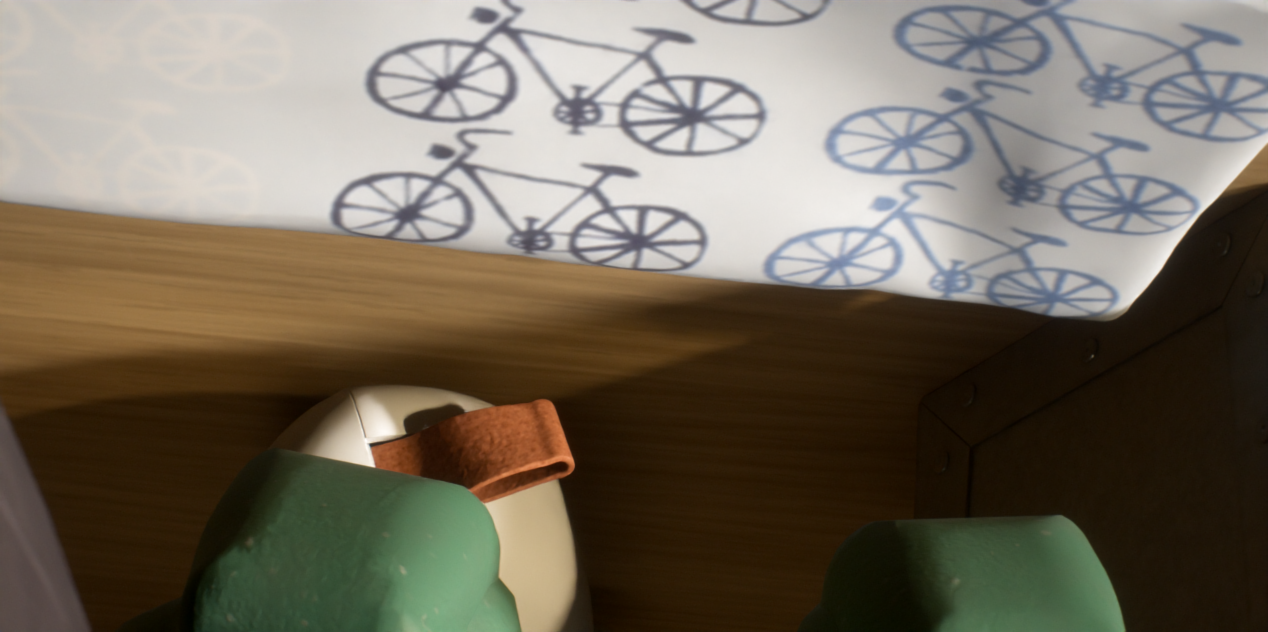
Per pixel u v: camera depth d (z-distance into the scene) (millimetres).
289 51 365
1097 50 353
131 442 514
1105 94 363
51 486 533
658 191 393
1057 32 350
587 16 359
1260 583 396
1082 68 358
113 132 381
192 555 562
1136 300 442
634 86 372
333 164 387
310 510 156
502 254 446
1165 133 370
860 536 161
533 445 444
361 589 153
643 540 548
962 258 410
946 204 398
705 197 394
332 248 445
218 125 380
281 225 398
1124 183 383
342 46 364
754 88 373
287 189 391
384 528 156
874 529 161
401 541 155
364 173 388
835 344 471
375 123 379
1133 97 363
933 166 389
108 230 442
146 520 546
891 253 408
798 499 528
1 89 371
